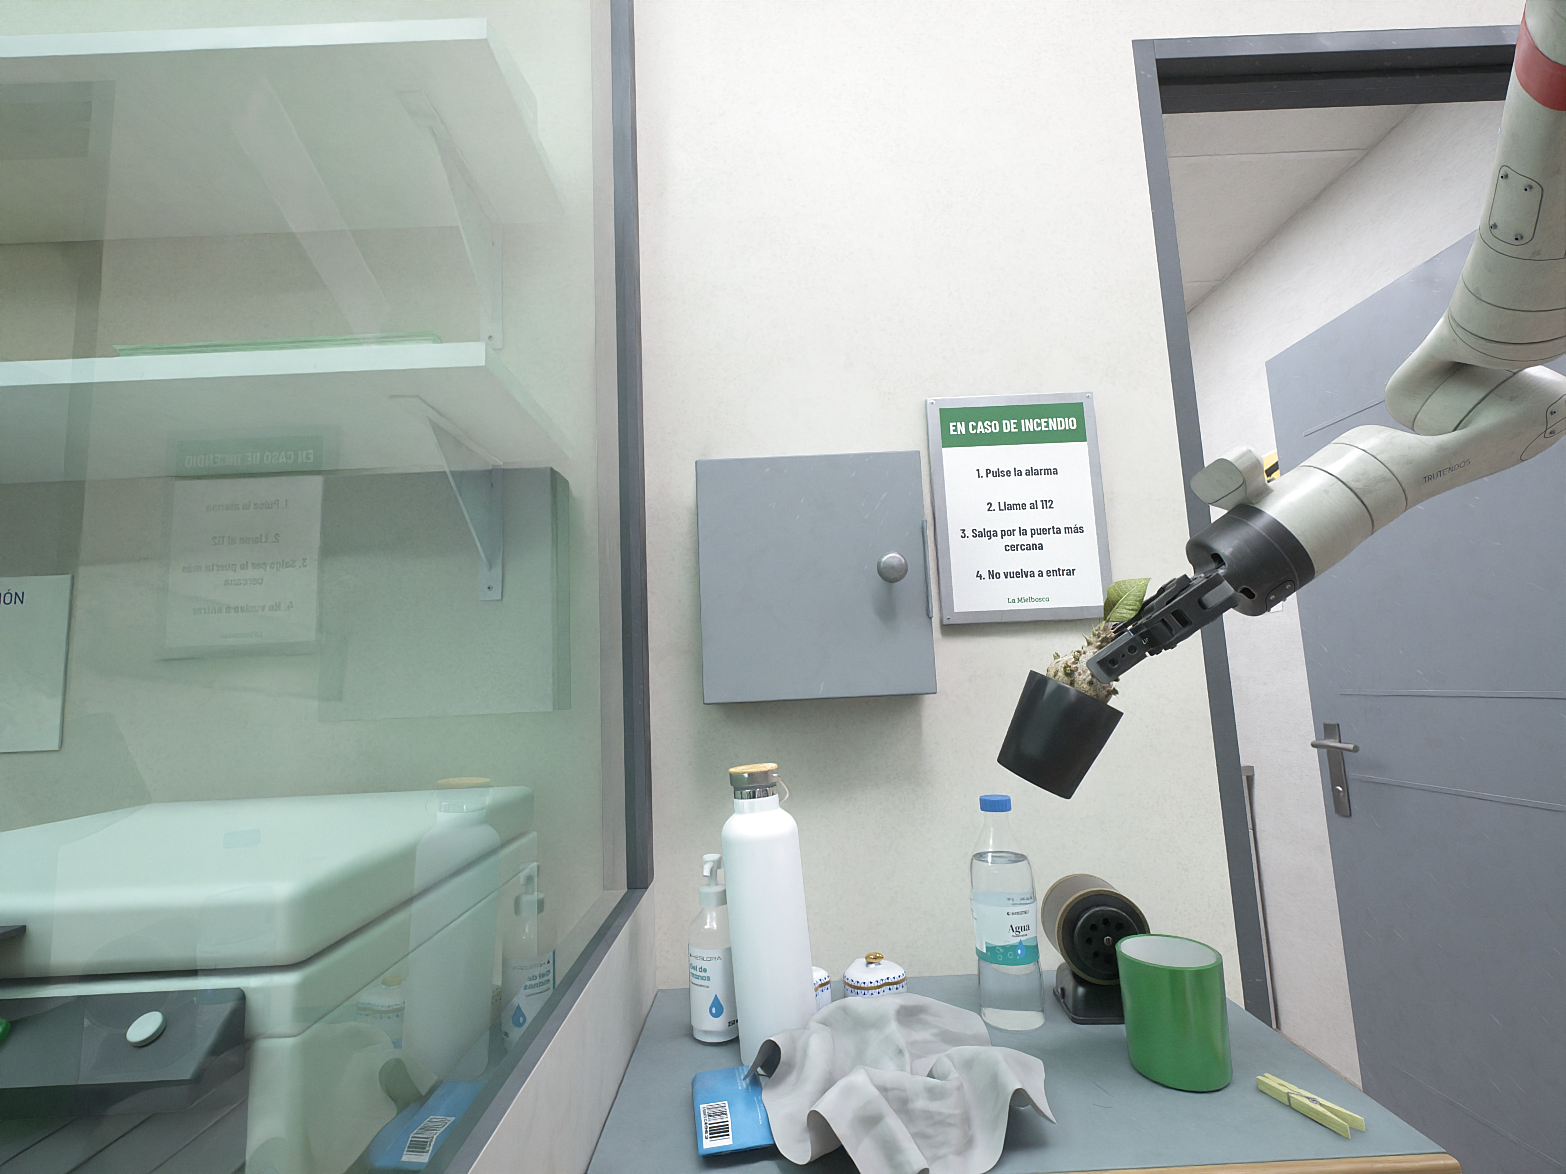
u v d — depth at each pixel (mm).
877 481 832
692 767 861
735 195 952
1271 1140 519
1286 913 2256
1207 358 2531
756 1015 639
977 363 924
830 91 971
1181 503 902
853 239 944
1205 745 865
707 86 971
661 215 948
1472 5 988
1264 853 2347
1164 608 507
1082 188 954
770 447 910
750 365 923
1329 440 1768
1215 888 845
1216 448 2503
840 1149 530
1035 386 920
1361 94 1056
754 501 828
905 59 977
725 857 672
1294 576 518
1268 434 2240
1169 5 988
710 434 912
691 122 965
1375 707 1668
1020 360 924
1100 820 854
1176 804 857
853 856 849
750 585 817
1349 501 509
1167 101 1052
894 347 926
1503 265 415
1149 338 928
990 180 955
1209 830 853
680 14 984
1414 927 1591
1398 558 1594
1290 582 520
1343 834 1774
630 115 922
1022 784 859
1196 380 2602
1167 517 900
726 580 817
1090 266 940
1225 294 2418
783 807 856
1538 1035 1344
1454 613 1472
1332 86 1023
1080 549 883
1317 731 1843
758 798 674
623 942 675
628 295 892
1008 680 874
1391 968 1653
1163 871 847
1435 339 489
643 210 949
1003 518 887
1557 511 1278
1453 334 471
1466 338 462
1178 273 939
